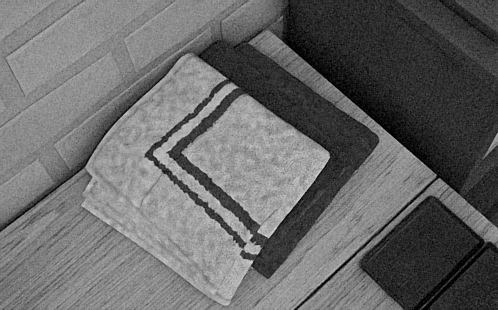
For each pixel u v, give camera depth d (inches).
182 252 27.05
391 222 28.57
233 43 32.18
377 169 29.58
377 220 28.59
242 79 29.48
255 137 27.77
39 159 27.78
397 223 28.52
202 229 26.62
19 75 23.61
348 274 27.64
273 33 34.26
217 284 26.38
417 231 28.23
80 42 24.67
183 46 29.58
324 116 29.55
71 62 25.07
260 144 27.65
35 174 28.24
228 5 29.78
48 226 28.81
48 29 23.10
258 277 27.67
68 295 27.54
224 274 26.28
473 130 27.22
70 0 23.00
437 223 28.35
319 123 29.41
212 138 27.85
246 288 27.49
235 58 29.97
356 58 30.60
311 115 29.58
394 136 32.65
